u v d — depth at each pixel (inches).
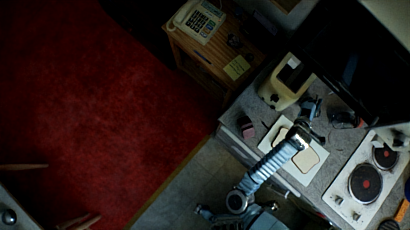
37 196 66.98
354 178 43.16
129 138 72.47
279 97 37.01
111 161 71.11
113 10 62.10
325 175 43.06
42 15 72.29
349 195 43.04
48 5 72.87
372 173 43.74
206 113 76.26
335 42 20.49
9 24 70.33
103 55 73.84
